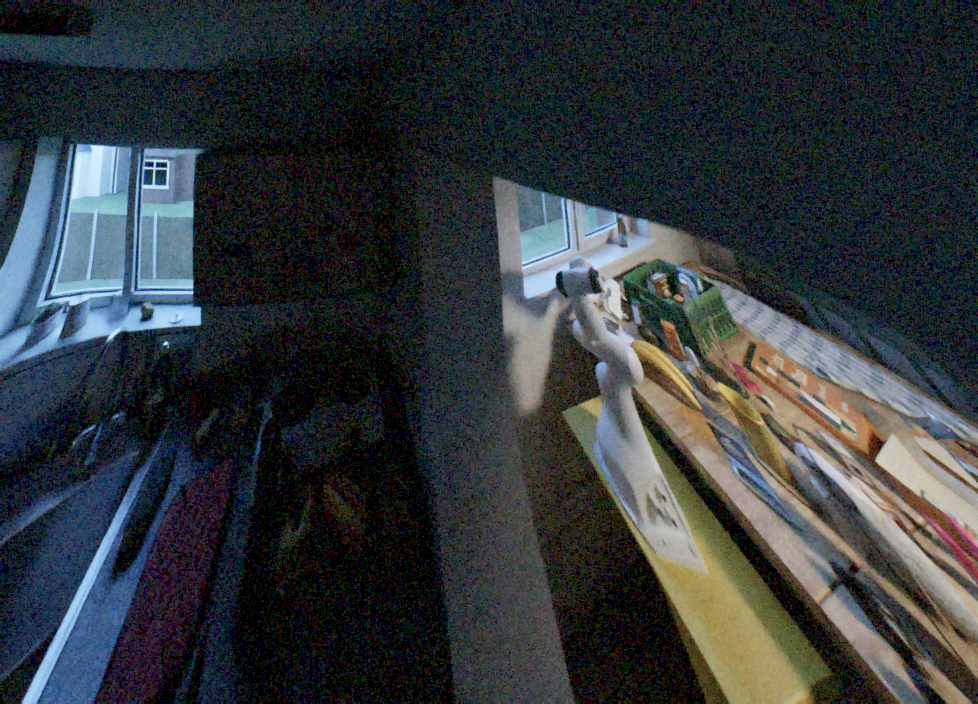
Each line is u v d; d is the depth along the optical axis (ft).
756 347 3.565
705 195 0.627
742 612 2.475
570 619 3.207
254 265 3.148
